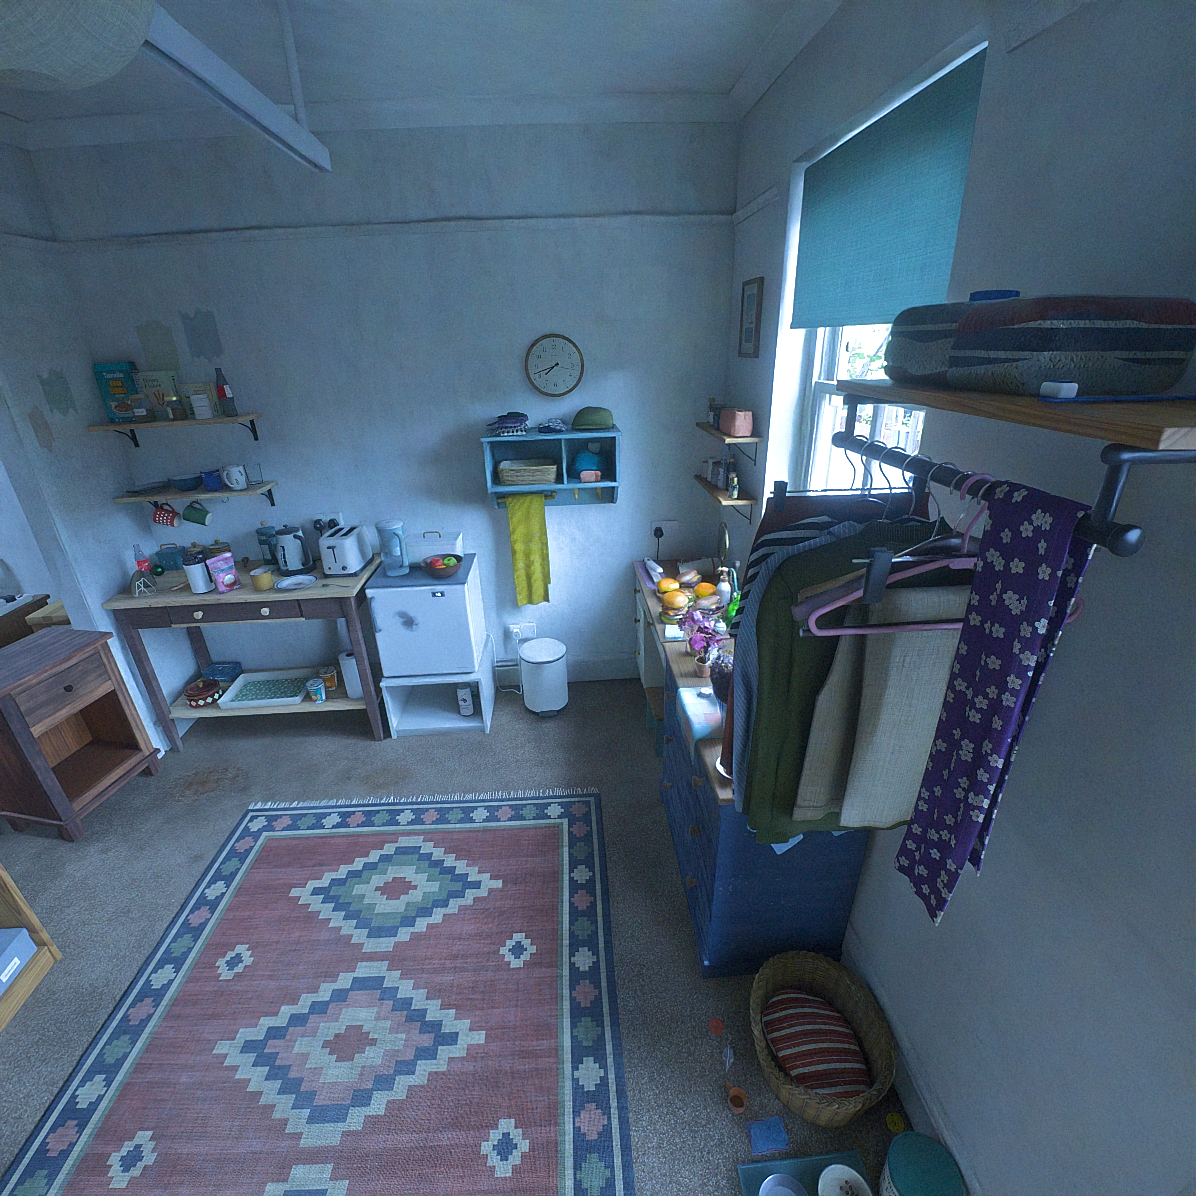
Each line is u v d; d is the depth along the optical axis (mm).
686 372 2772
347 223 2427
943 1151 1256
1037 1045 1030
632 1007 1725
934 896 810
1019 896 1071
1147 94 738
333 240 2450
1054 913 988
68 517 2404
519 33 1767
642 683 3107
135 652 2655
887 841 1546
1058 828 975
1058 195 897
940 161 1227
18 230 2186
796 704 963
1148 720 807
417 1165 1378
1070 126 862
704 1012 1705
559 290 2590
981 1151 1186
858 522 990
